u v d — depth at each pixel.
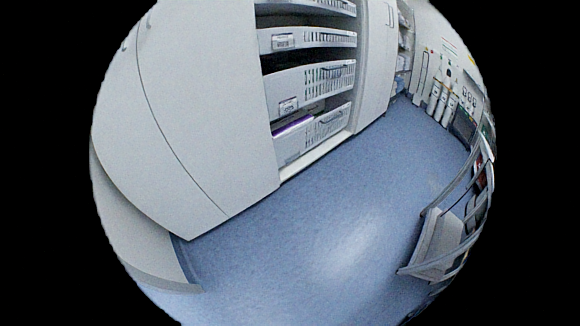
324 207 0.843
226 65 0.321
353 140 1.205
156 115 0.254
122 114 0.152
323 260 0.626
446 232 0.338
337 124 0.968
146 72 0.165
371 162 1.039
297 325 0.323
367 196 0.860
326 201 0.869
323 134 0.925
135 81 0.148
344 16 0.545
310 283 0.536
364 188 0.901
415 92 1.721
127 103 0.155
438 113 1.361
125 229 0.186
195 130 0.369
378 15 0.466
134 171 0.249
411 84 1.711
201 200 0.519
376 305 0.336
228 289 0.484
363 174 0.975
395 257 0.542
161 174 0.341
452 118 1.205
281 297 0.478
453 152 1.006
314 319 0.353
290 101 0.613
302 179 0.986
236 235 0.736
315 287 0.516
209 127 0.397
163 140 0.304
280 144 0.734
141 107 0.203
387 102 1.246
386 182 0.909
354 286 0.482
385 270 0.503
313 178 0.986
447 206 0.631
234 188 0.611
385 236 0.657
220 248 0.668
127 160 0.215
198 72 0.281
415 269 0.313
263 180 0.707
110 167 0.146
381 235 0.668
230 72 0.342
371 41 0.588
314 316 0.370
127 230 0.199
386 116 1.452
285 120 0.802
